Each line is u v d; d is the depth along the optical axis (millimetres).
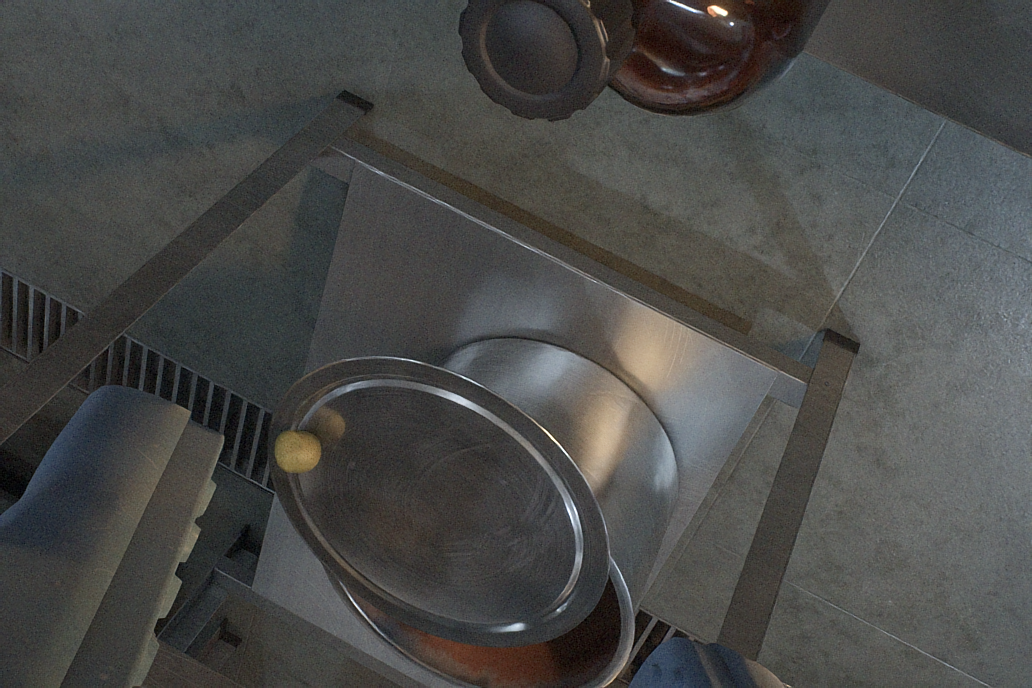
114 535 79
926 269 1436
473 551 1431
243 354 1954
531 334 1559
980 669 1742
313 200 1725
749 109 1409
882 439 1590
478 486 1368
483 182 1601
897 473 1610
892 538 1672
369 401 1359
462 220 1501
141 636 71
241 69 1647
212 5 1607
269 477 2111
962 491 1588
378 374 1331
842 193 1423
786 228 1475
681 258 1553
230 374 1992
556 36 246
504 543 1403
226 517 2207
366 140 1634
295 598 2064
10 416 1111
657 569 1706
